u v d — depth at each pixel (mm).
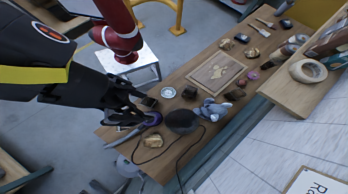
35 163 1302
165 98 707
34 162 1303
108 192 1266
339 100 334
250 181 317
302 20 968
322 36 420
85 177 1298
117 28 439
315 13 892
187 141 653
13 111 1420
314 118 342
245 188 311
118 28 439
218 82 738
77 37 1726
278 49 769
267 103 601
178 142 649
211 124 685
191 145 649
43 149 1340
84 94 129
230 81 751
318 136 292
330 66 386
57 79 102
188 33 1867
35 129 1386
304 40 734
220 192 354
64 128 1409
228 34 856
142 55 952
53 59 89
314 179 225
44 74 92
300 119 373
